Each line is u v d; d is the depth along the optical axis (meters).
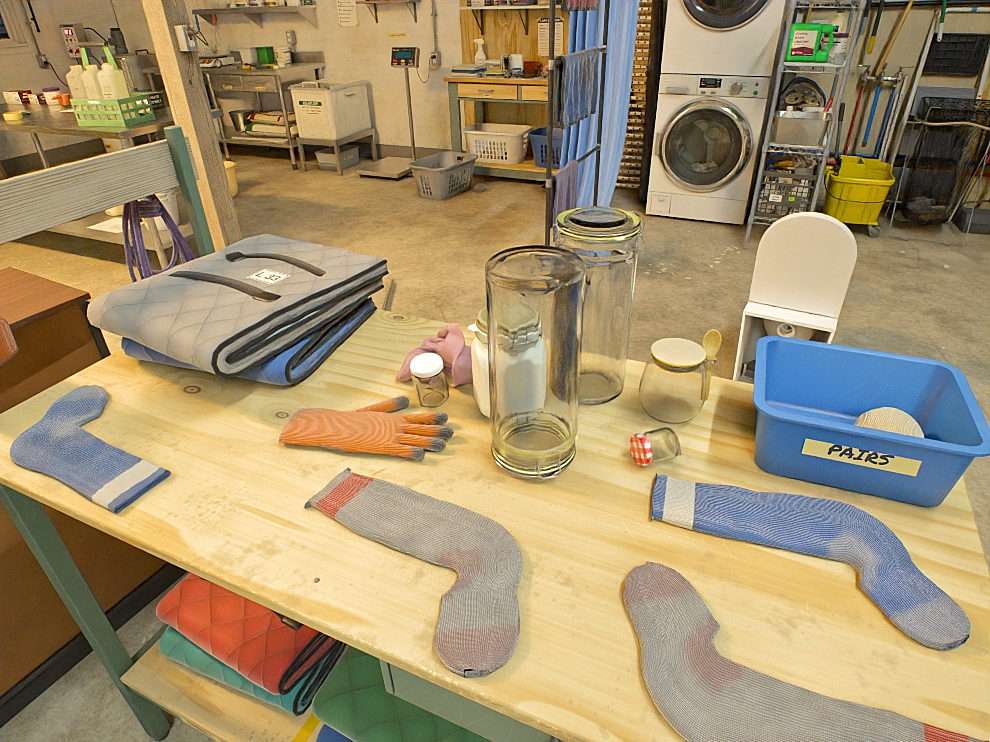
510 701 0.565
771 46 3.647
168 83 3.103
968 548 0.703
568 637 0.621
